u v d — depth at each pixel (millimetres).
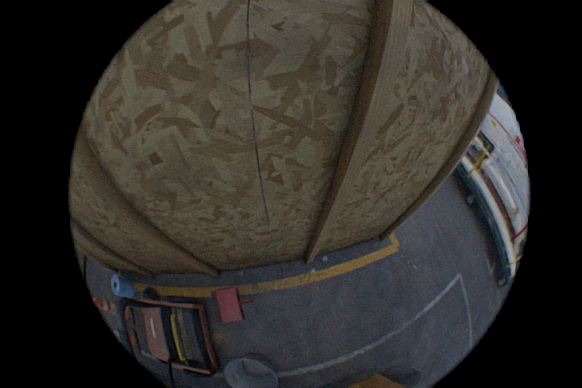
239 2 88
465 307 727
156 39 76
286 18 130
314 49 182
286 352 719
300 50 181
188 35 103
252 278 1030
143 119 172
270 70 200
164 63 120
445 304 830
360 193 578
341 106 282
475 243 1203
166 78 143
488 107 226
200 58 145
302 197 504
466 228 1352
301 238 789
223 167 333
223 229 545
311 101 263
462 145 450
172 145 244
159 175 283
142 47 70
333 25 146
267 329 817
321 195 521
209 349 575
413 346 651
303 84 233
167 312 645
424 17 88
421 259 1146
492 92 161
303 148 351
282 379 569
